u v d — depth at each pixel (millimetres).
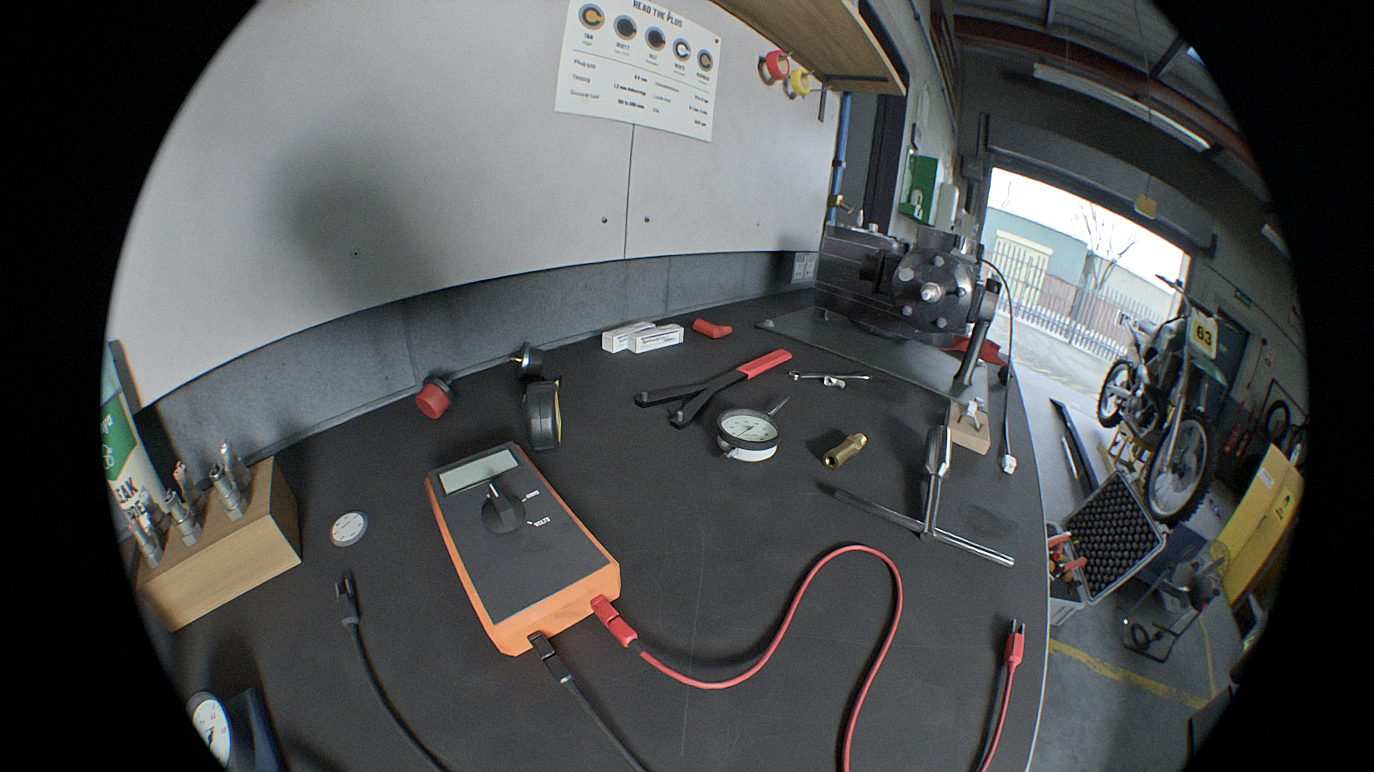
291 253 192
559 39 293
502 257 389
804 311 821
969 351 544
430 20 175
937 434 348
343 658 119
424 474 269
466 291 400
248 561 116
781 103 649
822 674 171
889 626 197
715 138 564
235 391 188
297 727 66
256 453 221
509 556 182
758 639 191
